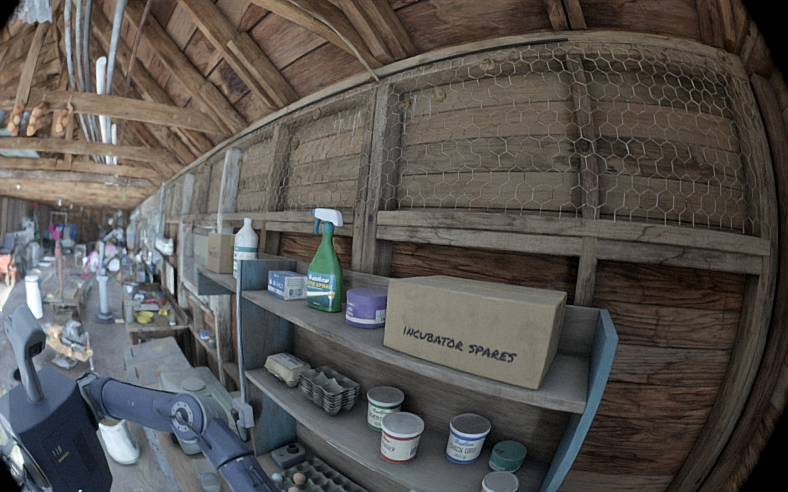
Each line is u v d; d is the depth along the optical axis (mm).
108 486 260
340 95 981
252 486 320
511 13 589
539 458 490
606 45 424
